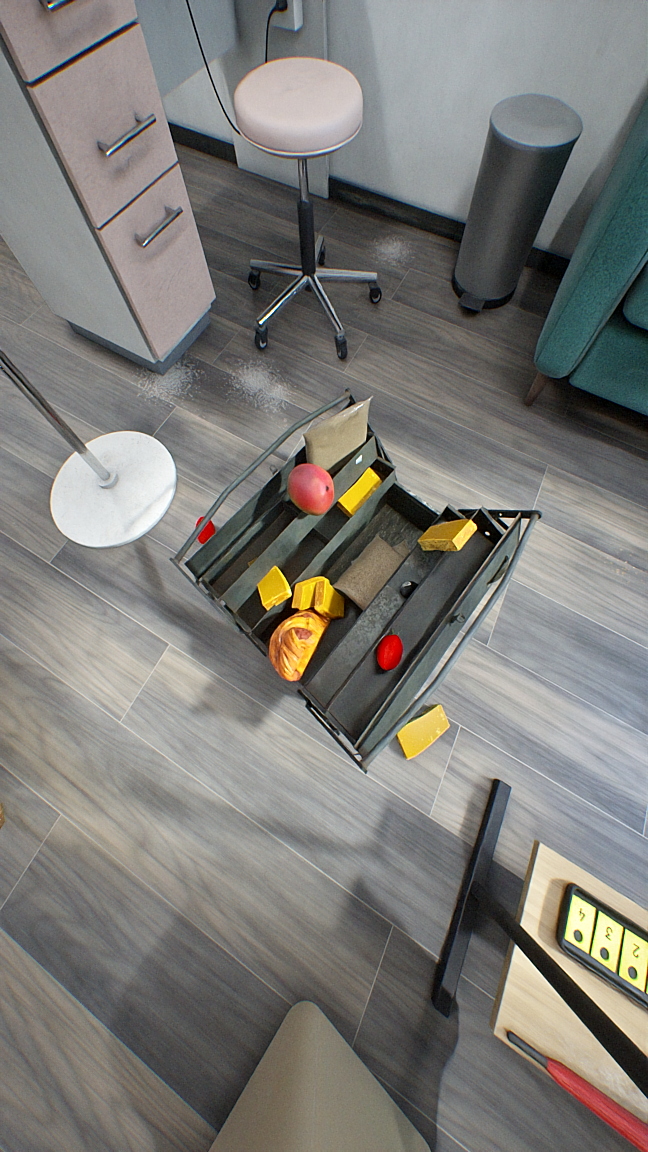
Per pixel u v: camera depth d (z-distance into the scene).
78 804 0.792
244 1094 0.620
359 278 1.258
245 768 0.817
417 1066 0.653
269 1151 0.419
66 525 1.010
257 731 0.844
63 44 0.668
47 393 1.196
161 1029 0.669
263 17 1.251
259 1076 0.603
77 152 0.748
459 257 1.303
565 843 0.770
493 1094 0.641
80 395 1.193
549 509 1.050
